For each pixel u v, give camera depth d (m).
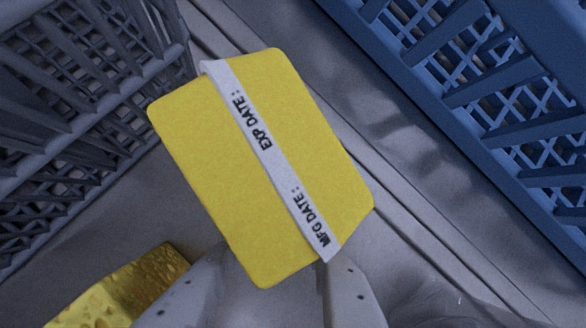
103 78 0.083
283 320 0.159
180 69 0.157
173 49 0.102
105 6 0.157
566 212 0.190
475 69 0.207
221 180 0.061
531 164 0.209
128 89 0.097
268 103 0.065
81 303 0.070
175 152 0.060
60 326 0.069
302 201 0.063
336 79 0.190
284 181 0.063
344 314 0.058
